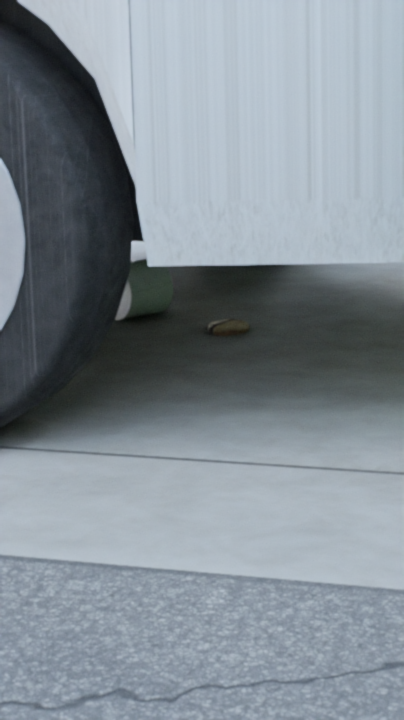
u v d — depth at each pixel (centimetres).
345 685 166.2
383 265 404.0
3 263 240.7
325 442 252.6
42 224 237.6
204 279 391.8
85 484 234.9
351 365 301.8
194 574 198.3
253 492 229.1
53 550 208.0
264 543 208.4
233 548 206.9
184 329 336.7
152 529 214.9
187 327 338.5
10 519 220.4
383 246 232.9
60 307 239.7
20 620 185.4
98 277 240.7
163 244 234.7
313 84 225.6
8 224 239.0
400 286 376.4
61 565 202.5
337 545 207.0
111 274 244.4
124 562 203.0
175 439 256.5
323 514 219.0
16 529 216.3
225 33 224.8
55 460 247.0
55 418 270.8
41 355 242.4
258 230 232.5
